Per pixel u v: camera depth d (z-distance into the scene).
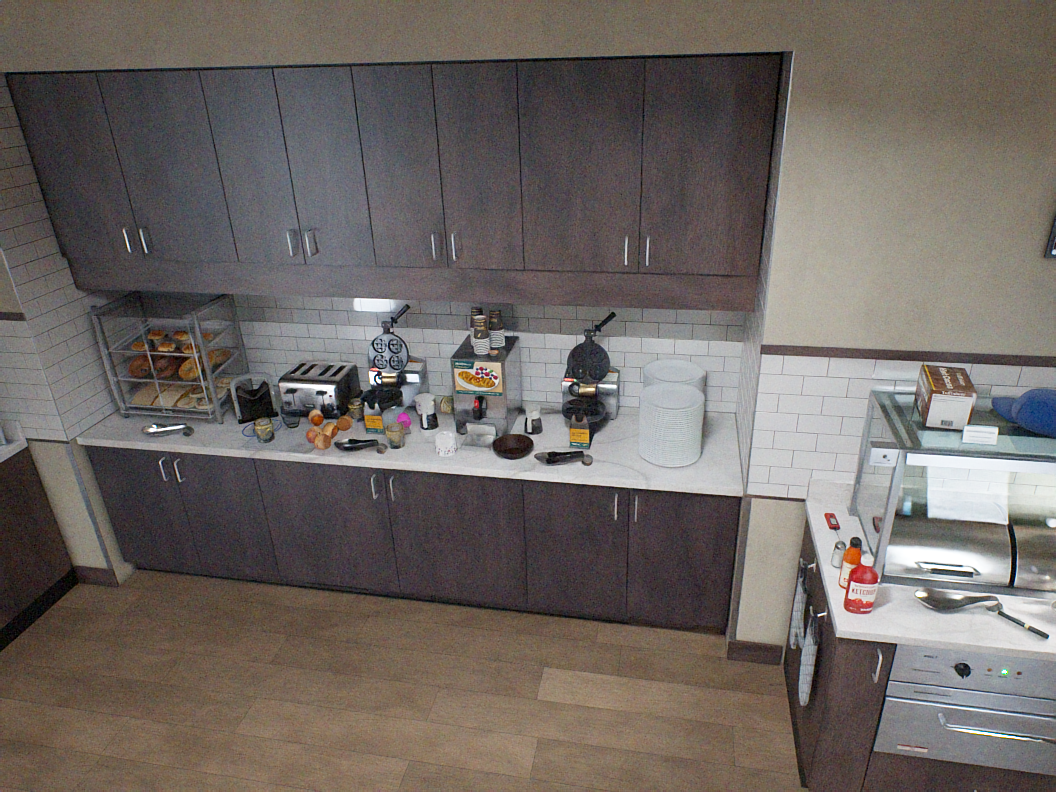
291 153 2.903
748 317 3.105
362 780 2.743
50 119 3.035
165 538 3.672
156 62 2.567
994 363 2.467
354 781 2.741
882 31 2.126
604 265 2.860
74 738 2.949
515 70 2.616
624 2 2.217
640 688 3.095
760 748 2.819
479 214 2.866
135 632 3.480
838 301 2.479
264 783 2.744
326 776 2.763
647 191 2.709
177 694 3.136
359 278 3.109
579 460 3.133
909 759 2.396
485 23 2.314
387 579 3.509
